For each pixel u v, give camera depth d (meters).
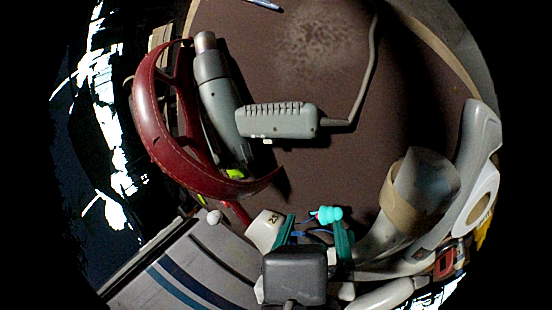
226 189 0.164
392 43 0.088
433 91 0.081
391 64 0.102
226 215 0.500
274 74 0.180
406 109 0.114
